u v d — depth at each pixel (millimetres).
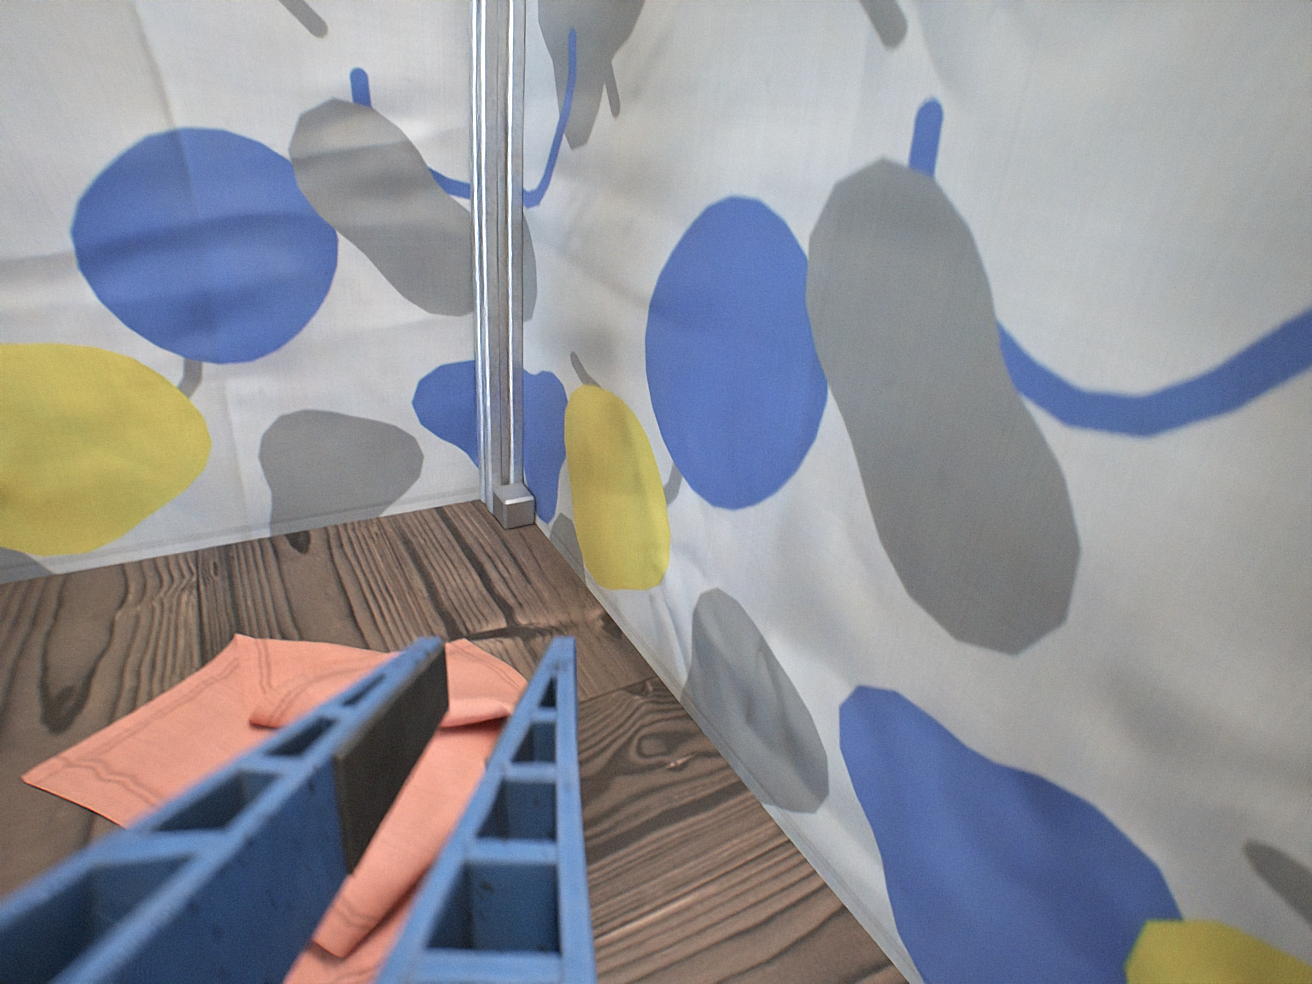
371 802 102
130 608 310
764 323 209
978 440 155
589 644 320
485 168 332
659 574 290
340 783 94
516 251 356
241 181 300
